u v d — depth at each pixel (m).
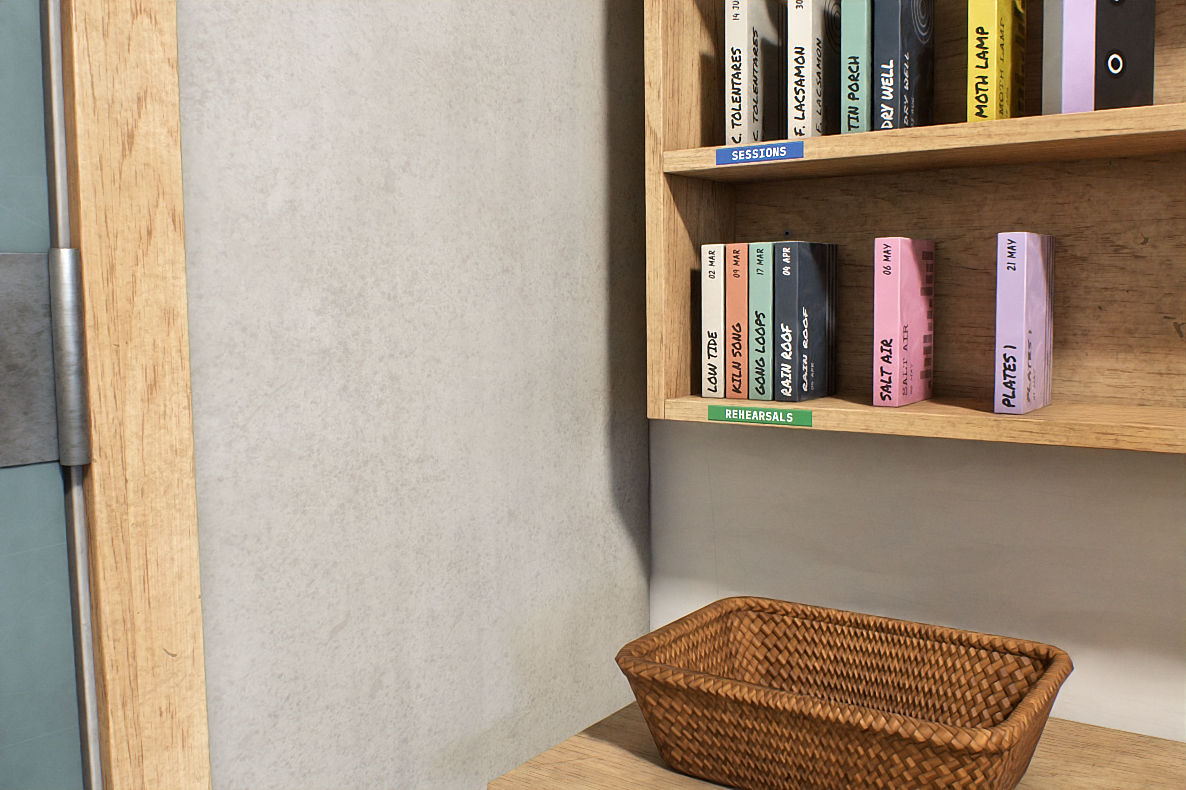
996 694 0.687
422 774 0.721
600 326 0.865
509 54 0.761
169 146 0.536
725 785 0.657
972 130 0.644
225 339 0.582
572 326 0.835
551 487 0.822
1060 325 0.726
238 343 0.589
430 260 0.706
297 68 0.612
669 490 0.929
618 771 0.679
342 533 0.655
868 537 0.828
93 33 0.501
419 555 0.710
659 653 0.710
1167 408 0.684
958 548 0.789
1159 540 0.710
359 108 0.651
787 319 0.749
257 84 0.591
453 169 0.720
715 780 0.657
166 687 0.548
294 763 0.632
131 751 0.533
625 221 0.887
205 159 0.567
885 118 0.697
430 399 0.712
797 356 0.748
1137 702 0.726
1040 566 0.756
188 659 0.558
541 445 0.810
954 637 0.707
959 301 0.764
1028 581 0.762
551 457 0.821
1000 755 0.552
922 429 0.677
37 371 0.497
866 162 0.718
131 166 0.520
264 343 0.603
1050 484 0.748
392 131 0.674
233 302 0.585
